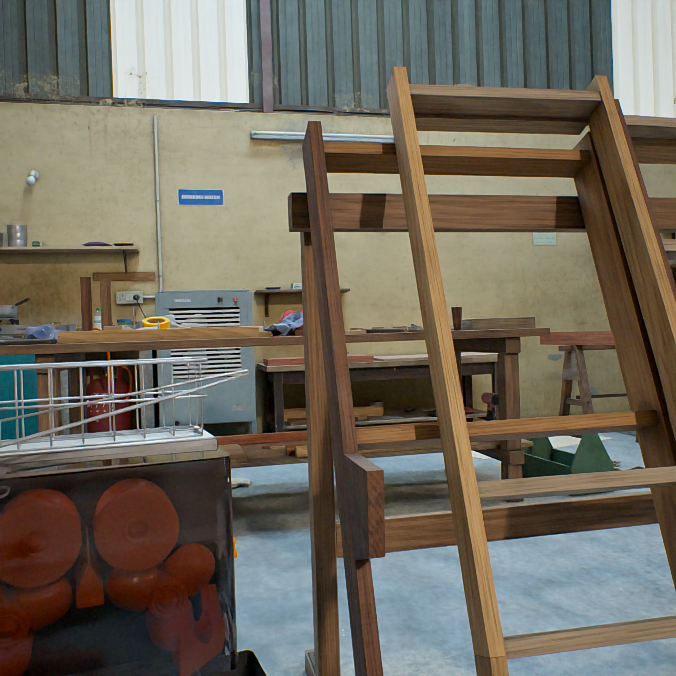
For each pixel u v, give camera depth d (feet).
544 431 3.703
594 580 6.425
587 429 3.798
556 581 6.432
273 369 14.414
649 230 3.949
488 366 15.714
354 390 17.070
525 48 18.606
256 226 16.536
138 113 15.930
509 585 6.371
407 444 3.636
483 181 17.864
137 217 15.918
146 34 16.293
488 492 3.216
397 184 17.338
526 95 4.207
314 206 3.923
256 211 16.537
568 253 18.410
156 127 15.957
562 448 13.570
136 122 15.919
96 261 15.712
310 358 4.320
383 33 17.645
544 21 18.635
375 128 17.213
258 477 11.733
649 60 19.365
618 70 19.156
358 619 3.190
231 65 16.740
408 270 17.396
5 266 15.281
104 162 15.758
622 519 4.816
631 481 3.356
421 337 9.000
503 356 9.463
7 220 15.293
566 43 18.782
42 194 15.458
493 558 7.143
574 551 7.280
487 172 4.423
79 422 3.021
